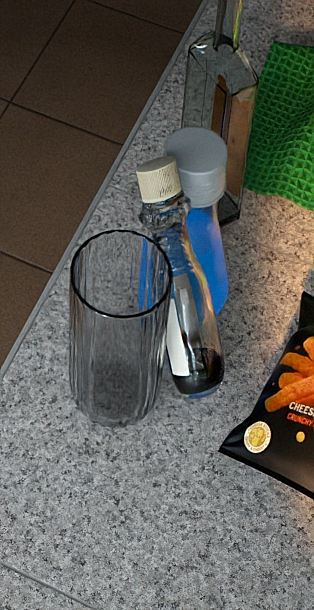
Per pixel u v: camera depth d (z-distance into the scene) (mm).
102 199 1003
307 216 994
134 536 840
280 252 974
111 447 878
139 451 876
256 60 1091
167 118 1052
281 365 872
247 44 1102
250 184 1008
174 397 901
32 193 2286
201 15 1123
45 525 844
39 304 946
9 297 2156
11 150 2344
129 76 2452
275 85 1063
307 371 862
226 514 849
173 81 1076
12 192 2287
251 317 940
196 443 880
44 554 833
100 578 823
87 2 2570
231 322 937
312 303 915
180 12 2554
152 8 2561
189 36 1109
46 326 935
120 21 2539
